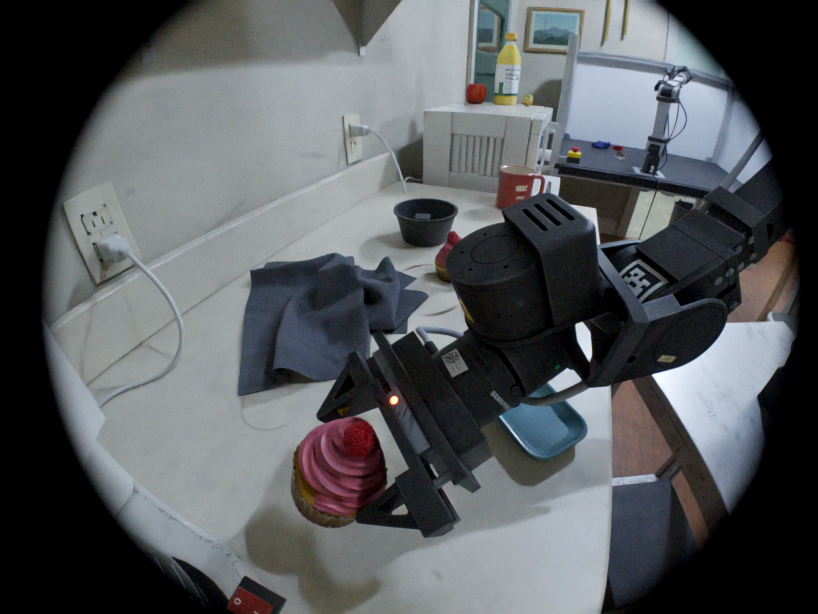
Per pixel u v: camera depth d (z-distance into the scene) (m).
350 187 0.795
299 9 0.544
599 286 0.169
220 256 0.505
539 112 0.997
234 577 0.185
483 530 0.245
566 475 0.280
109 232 0.365
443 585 0.213
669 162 1.934
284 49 0.546
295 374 0.377
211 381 0.365
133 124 0.360
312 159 0.698
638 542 0.733
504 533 0.243
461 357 0.200
